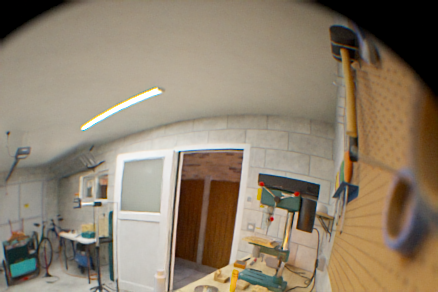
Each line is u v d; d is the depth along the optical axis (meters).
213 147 1.815
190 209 3.722
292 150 1.396
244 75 0.777
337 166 1.007
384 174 0.162
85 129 1.810
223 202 3.299
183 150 2.023
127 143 2.438
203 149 1.898
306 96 0.803
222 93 1.117
